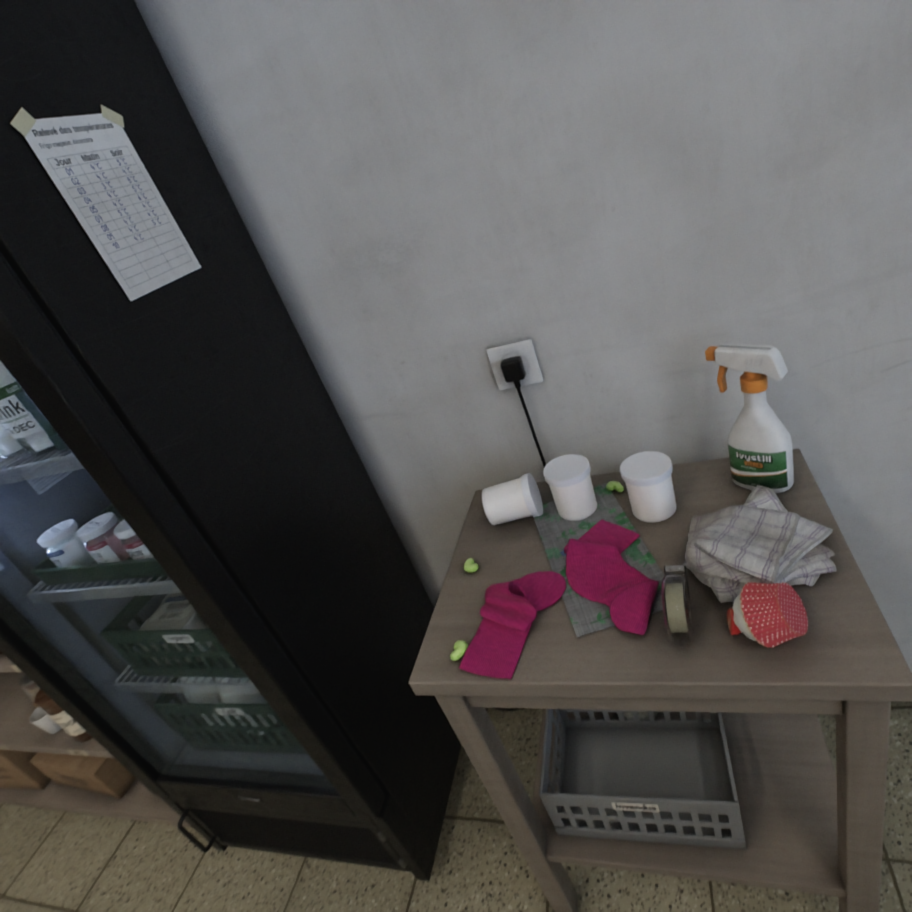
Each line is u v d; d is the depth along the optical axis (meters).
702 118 0.726
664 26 0.684
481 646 0.725
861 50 0.656
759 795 0.920
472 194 0.841
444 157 0.822
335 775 0.957
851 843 0.713
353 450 1.127
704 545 0.666
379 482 1.202
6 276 0.571
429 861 1.150
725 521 0.729
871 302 0.797
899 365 0.835
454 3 0.719
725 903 1.002
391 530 1.219
